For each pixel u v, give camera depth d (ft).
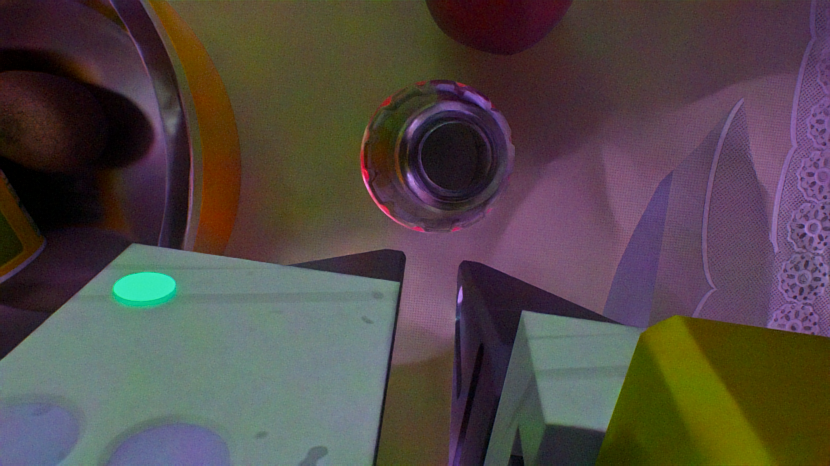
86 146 0.824
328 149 0.964
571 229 0.990
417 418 1.029
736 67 0.960
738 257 1.003
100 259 0.949
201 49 0.834
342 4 0.934
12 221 0.797
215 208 0.768
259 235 0.980
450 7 0.776
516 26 0.773
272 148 0.961
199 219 0.703
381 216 0.980
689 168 0.980
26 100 0.767
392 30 0.941
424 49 0.946
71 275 0.951
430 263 0.993
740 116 0.970
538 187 0.979
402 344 1.010
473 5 0.759
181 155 0.650
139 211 0.941
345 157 0.966
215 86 0.817
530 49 0.949
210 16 0.931
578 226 0.990
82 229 0.942
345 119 0.958
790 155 0.981
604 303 1.009
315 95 0.952
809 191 0.990
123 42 0.906
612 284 1.005
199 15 0.931
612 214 0.988
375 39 0.942
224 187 0.803
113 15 0.896
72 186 0.933
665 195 0.986
